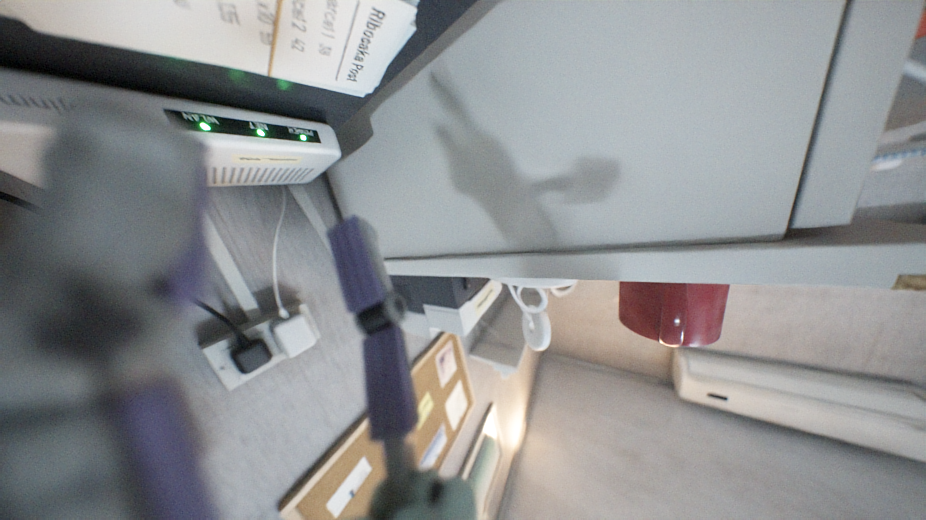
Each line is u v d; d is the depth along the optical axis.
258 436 0.316
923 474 0.934
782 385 1.103
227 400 0.290
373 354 0.066
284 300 0.345
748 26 0.101
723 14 0.104
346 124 0.289
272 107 0.164
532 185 0.182
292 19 0.095
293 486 0.352
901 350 0.947
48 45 0.091
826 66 0.094
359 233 0.074
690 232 0.137
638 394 1.526
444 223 0.253
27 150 0.105
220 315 0.251
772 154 0.110
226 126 0.143
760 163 0.113
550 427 1.445
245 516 0.303
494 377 1.067
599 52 0.132
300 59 0.116
